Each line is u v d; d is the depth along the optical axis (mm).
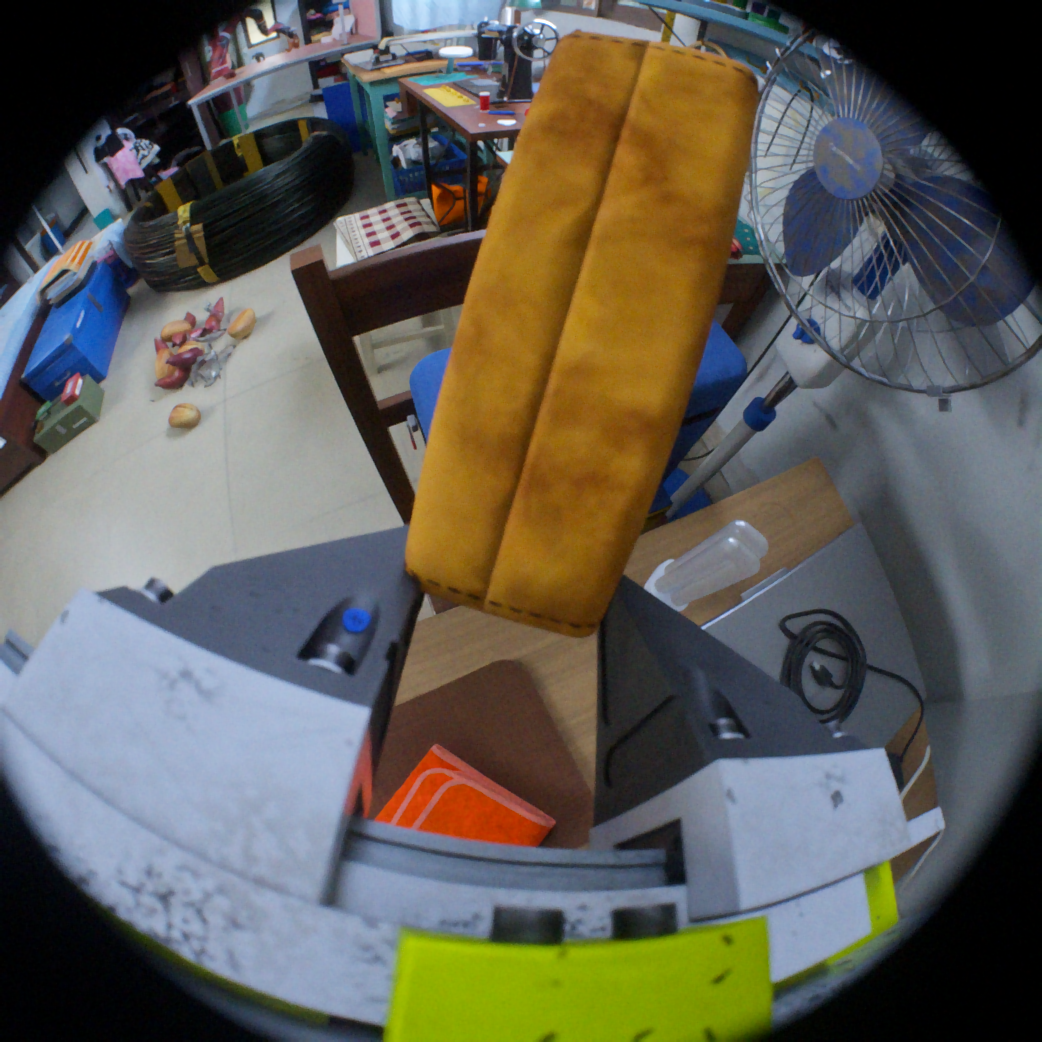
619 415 59
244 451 1203
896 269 290
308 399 1277
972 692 426
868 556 338
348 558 71
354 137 1918
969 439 391
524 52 619
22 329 956
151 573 1041
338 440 1226
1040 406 238
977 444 377
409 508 646
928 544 523
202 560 1070
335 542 75
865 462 634
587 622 72
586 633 73
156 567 1050
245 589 51
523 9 669
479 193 1507
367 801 54
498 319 57
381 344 1221
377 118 1134
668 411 59
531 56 598
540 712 302
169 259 1234
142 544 1072
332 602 56
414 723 294
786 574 331
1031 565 299
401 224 943
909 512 556
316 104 1876
